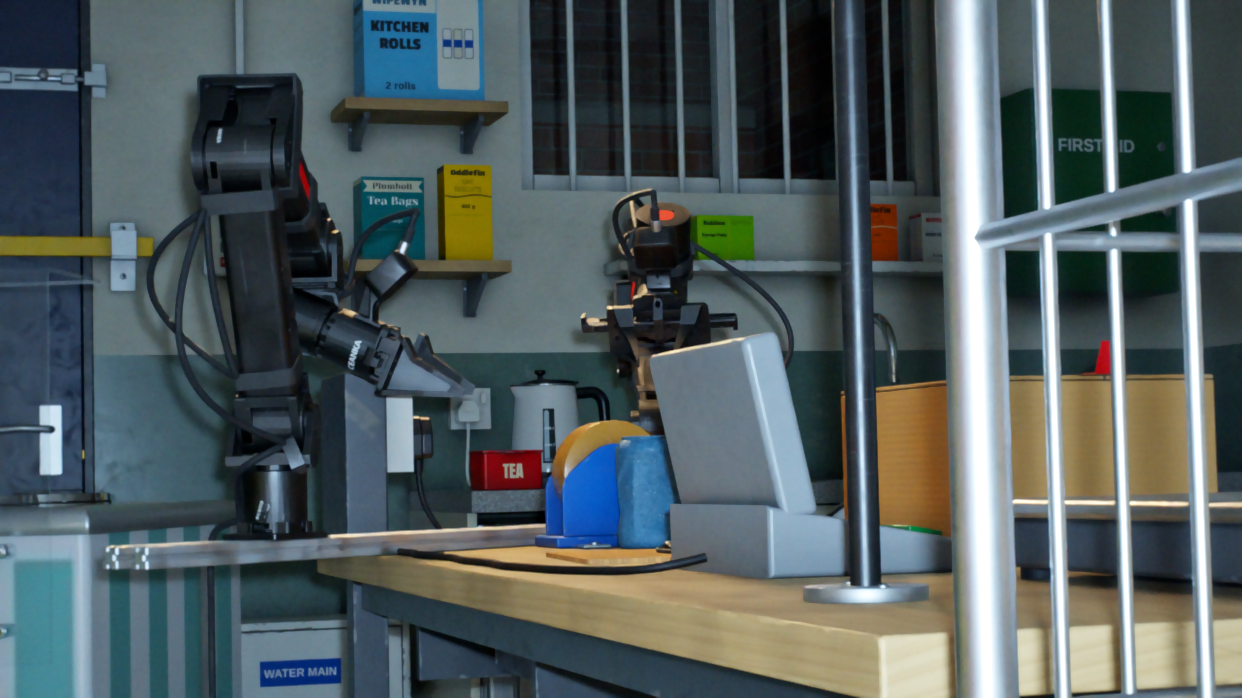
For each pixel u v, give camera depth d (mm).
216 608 3438
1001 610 788
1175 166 5174
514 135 4713
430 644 2440
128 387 4448
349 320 2193
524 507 4051
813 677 1036
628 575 1593
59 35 4450
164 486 4456
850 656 993
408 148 4644
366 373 2193
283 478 2036
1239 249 836
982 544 789
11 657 2896
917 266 4841
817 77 7432
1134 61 5159
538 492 4061
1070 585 1326
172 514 3228
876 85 6954
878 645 963
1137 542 1256
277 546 2022
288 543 2033
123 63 4483
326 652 4329
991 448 791
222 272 4486
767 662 1095
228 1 4553
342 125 4606
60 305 4419
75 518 2892
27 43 4431
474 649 2454
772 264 4743
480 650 2456
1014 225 765
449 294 4651
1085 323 5081
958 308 797
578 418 4469
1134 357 5112
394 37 4484
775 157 7819
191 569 3321
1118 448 817
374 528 2329
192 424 4480
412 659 4563
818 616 1097
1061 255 4903
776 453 1496
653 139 7922
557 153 7815
